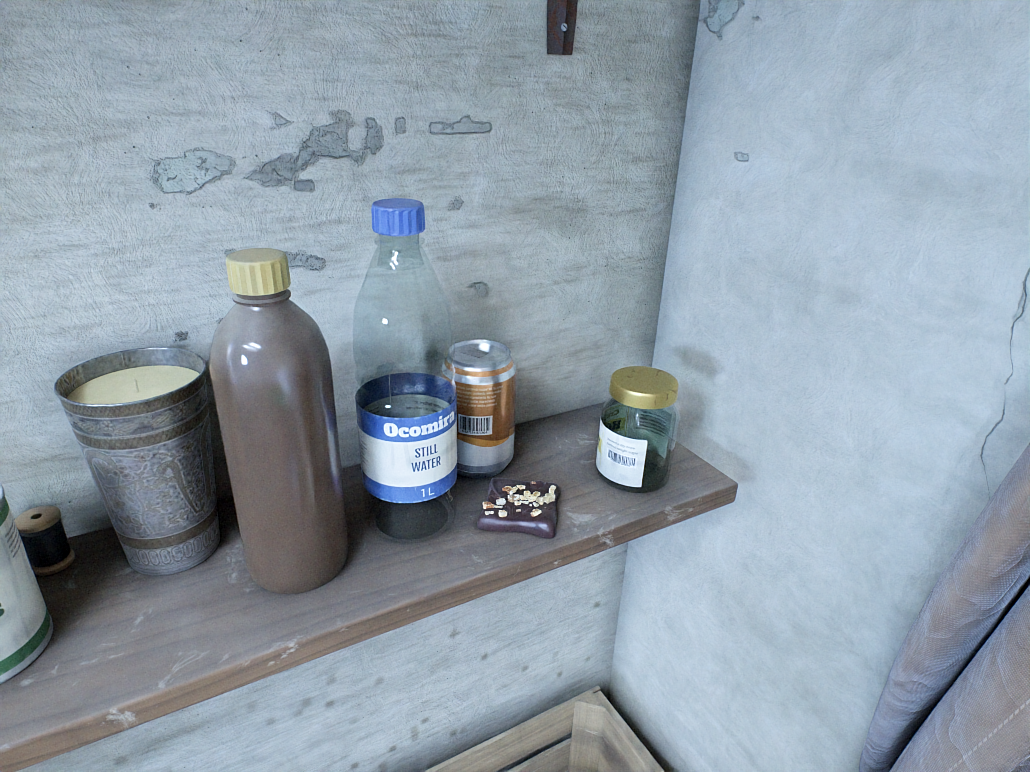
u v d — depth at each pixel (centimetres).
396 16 49.0
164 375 48.0
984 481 47.5
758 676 71.7
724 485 61.2
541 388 70.4
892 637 56.5
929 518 51.6
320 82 48.3
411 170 54.2
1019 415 44.7
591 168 62.5
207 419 47.4
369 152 52.0
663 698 88.5
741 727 75.8
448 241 58.3
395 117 51.9
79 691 39.9
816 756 66.7
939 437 49.7
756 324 62.7
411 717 81.3
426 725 83.3
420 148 53.8
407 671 77.7
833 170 52.9
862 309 53.1
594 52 57.9
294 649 43.7
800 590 64.3
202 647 43.0
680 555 79.5
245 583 48.2
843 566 59.4
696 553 76.8
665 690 87.7
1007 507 31.3
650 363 76.9
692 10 61.0
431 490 50.8
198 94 45.0
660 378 58.2
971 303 46.0
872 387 53.6
